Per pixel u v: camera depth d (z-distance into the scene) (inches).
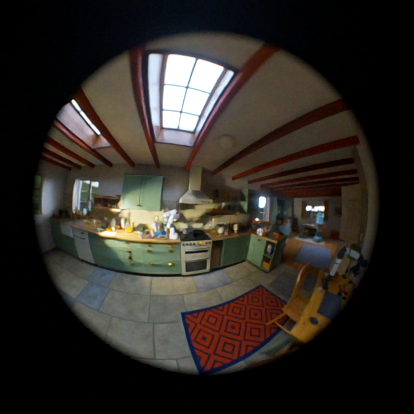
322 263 34.64
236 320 20.45
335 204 71.79
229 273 65.71
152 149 43.08
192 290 45.07
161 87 14.67
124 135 28.56
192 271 60.22
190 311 27.36
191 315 24.64
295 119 15.04
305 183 72.25
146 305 23.95
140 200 58.10
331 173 30.31
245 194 97.00
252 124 26.70
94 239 33.19
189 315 24.49
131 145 38.86
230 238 73.44
